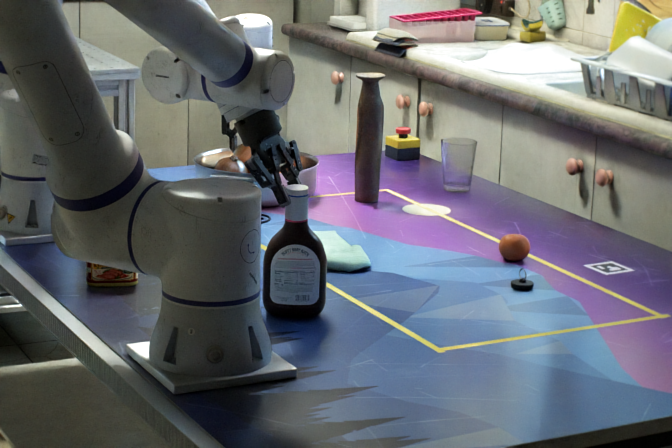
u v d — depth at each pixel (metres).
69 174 2.543
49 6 2.370
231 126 6.635
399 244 3.394
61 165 2.535
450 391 2.532
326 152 5.175
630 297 3.047
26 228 3.344
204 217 2.491
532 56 4.411
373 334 2.804
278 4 6.602
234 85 2.627
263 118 2.824
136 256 2.578
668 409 2.464
